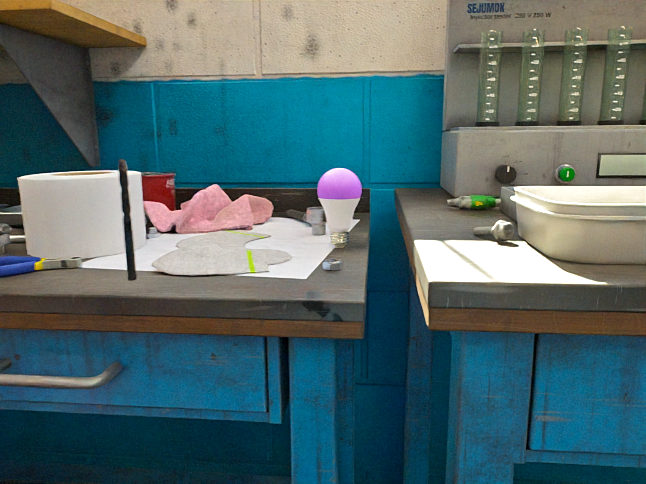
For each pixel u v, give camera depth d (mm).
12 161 1167
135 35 1030
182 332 519
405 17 1022
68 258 633
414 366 1053
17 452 1327
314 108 1076
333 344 538
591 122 921
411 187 1092
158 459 1291
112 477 1189
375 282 1139
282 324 506
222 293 522
